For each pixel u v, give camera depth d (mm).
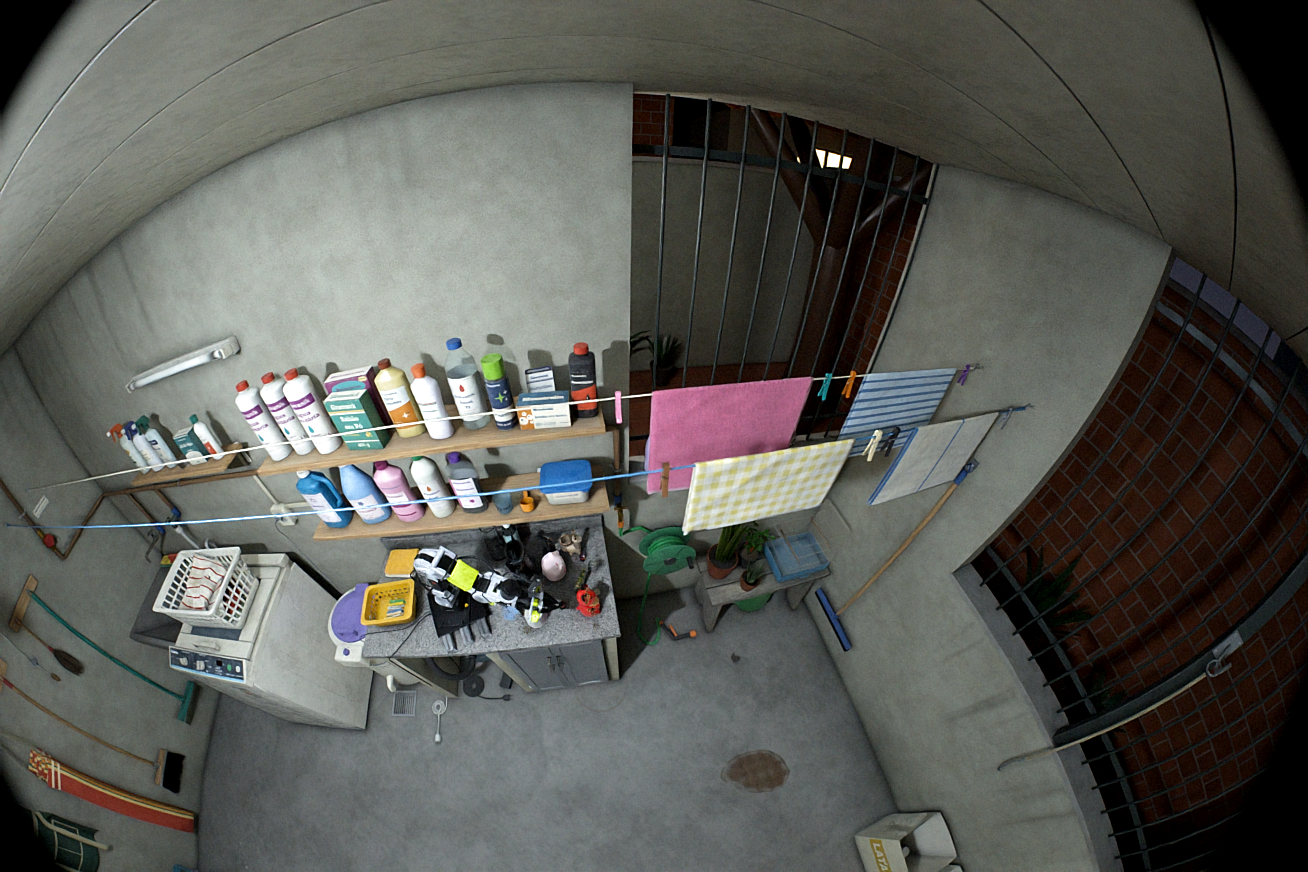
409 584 1230
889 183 902
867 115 579
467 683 1721
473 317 905
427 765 1355
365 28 199
